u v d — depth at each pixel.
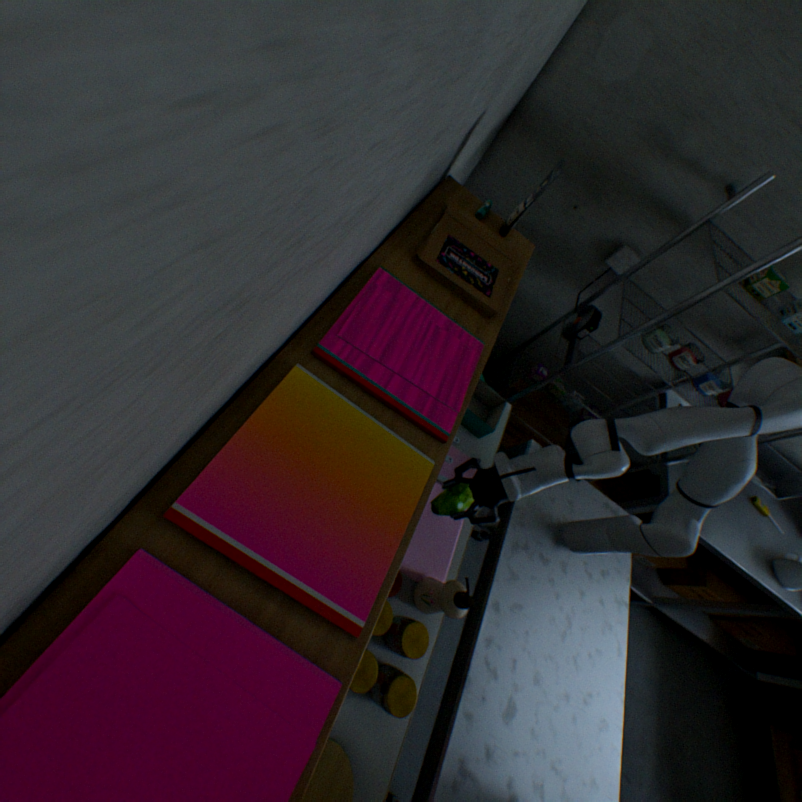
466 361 0.525
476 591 1.616
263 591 0.312
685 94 1.048
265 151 0.149
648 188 1.237
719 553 1.363
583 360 1.225
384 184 0.355
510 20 0.371
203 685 0.264
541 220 1.456
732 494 0.718
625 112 1.129
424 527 0.889
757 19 0.907
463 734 0.743
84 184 0.091
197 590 0.287
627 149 1.189
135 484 0.282
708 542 1.347
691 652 2.252
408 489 0.401
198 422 0.324
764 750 2.007
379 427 0.419
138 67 0.084
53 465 0.162
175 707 0.253
